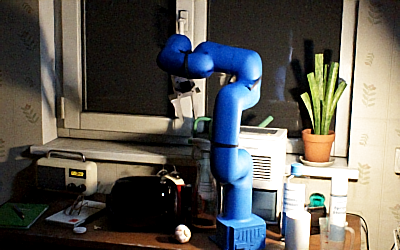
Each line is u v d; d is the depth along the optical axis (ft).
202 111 8.157
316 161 7.494
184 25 7.892
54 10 8.312
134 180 6.835
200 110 8.159
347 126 7.818
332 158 7.669
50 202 7.768
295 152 8.009
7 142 8.358
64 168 7.857
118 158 7.942
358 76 7.292
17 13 7.998
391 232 7.545
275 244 6.640
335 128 7.864
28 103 8.194
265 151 6.995
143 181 6.815
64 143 8.342
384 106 7.295
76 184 7.854
